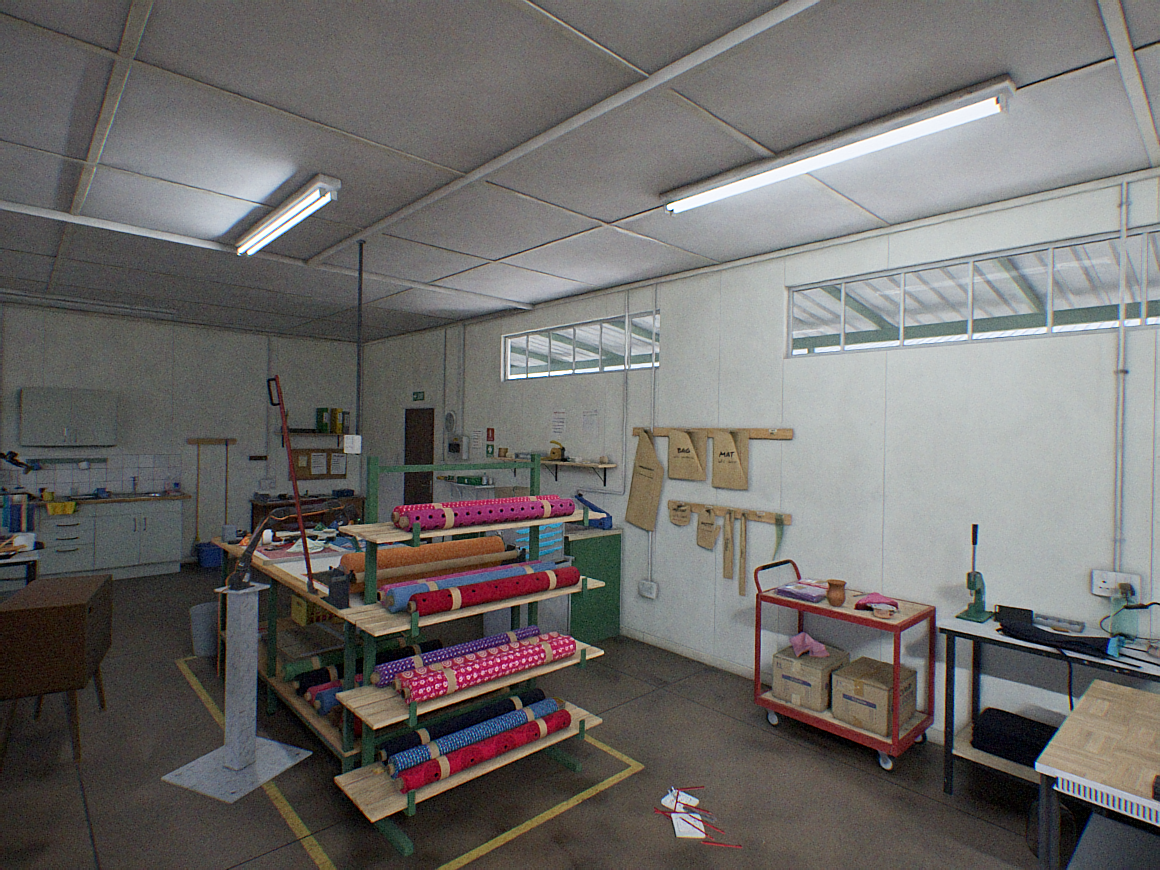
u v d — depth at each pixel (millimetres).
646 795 2938
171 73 2222
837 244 3939
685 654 4774
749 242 4075
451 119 2530
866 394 3804
